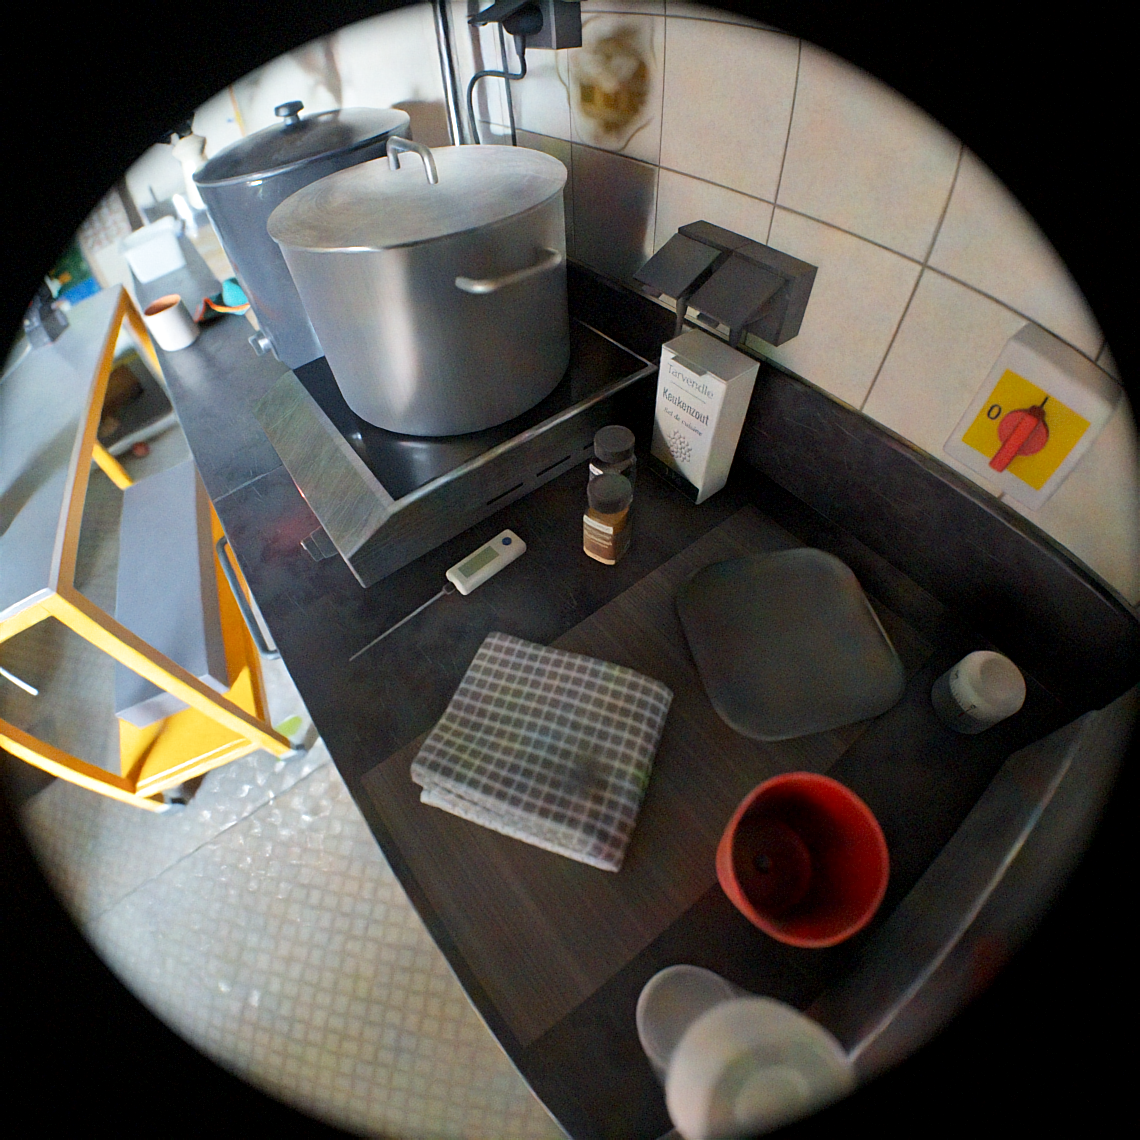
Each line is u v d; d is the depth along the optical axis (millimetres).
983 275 335
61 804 1320
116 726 1466
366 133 571
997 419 344
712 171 468
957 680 418
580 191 623
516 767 380
